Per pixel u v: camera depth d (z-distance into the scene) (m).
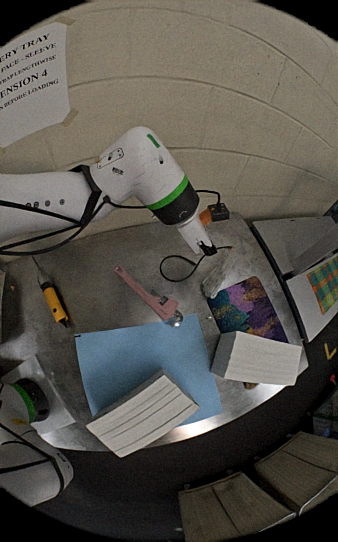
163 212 0.289
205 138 0.351
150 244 0.561
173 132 0.318
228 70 0.156
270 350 0.326
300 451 0.355
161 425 0.231
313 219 0.806
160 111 0.256
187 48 0.103
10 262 0.462
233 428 0.803
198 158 0.412
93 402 0.307
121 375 0.360
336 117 0.198
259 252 0.598
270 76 0.149
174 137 0.332
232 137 0.355
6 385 0.179
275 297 0.514
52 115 0.168
